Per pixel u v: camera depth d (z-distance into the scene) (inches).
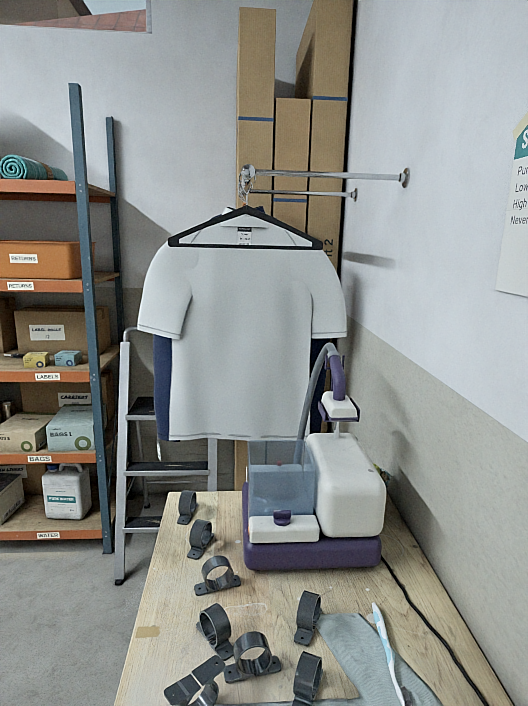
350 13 61.12
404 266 43.91
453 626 31.27
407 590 34.42
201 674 24.92
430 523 37.67
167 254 54.28
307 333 58.19
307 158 65.22
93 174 86.75
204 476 104.34
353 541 35.54
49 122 83.98
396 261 46.09
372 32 54.53
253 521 35.19
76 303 92.54
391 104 47.78
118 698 25.81
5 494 84.85
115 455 101.46
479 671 28.00
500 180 28.03
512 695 26.37
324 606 32.73
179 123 85.63
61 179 78.88
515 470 26.33
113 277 85.73
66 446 80.03
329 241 68.51
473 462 30.97
